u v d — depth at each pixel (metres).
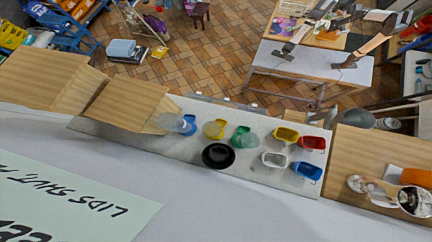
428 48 1.648
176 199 0.175
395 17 0.781
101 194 0.143
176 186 0.215
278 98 1.925
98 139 0.406
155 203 0.152
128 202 0.141
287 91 1.950
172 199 0.172
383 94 1.875
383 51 2.074
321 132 0.402
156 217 0.131
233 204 0.204
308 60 1.218
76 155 0.235
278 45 1.280
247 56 2.155
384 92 1.883
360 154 0.434
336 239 0.179
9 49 1.805
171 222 0.130
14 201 0.105
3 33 1.680
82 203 0.122
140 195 0.162
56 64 0.260
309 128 0.407
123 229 0.106
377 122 1.675
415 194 0.307
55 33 1.874
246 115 0.427
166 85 2.064
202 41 2.281
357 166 0.424
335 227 0.217
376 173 0.416
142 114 0.275
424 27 1.736
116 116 0.276
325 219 0.240
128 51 1.995
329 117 0.746
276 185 0.366
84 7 2.259
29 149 0.210
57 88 0.244
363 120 0.638
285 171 0.375
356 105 1.846
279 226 0.175
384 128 1.637
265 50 1.270
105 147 0.337
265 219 0.183
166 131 0.407
